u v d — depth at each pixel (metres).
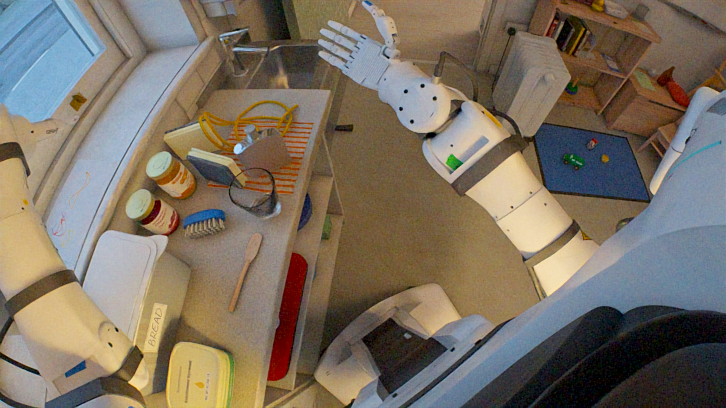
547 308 0.113
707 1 0.937
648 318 0.069
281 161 0.612
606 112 1.824
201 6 0.627
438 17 2.466
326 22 1.278
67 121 0.371
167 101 0.584
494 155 0.330
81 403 0.151
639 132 1.749
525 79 1.302
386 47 0.420
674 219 0.059
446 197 1.593
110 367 0.199
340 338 0.990
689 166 0.070
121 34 0.576
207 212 0.539
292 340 0.811
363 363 0.731
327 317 1.326
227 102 0.736
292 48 0.898
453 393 0.120
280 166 0.625
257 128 0.676
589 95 1.868
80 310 0.209
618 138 1.783
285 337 0.816
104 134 0.545
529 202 0.325
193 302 0.501
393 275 1.411
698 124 0.094
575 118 1.866
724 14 0.938
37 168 0.440
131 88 0.616
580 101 1.832
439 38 2.287
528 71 1.253
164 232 0.539
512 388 0.084
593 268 0.099
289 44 0.890
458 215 1.544
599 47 1.580
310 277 0.929
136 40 0.636
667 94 1.467
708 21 1.047
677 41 1.304
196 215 0.536
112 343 0.223
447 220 1.532
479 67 2.022
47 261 0.200
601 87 1.794
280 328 0.835
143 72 0.644
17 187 0.189
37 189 0.449
